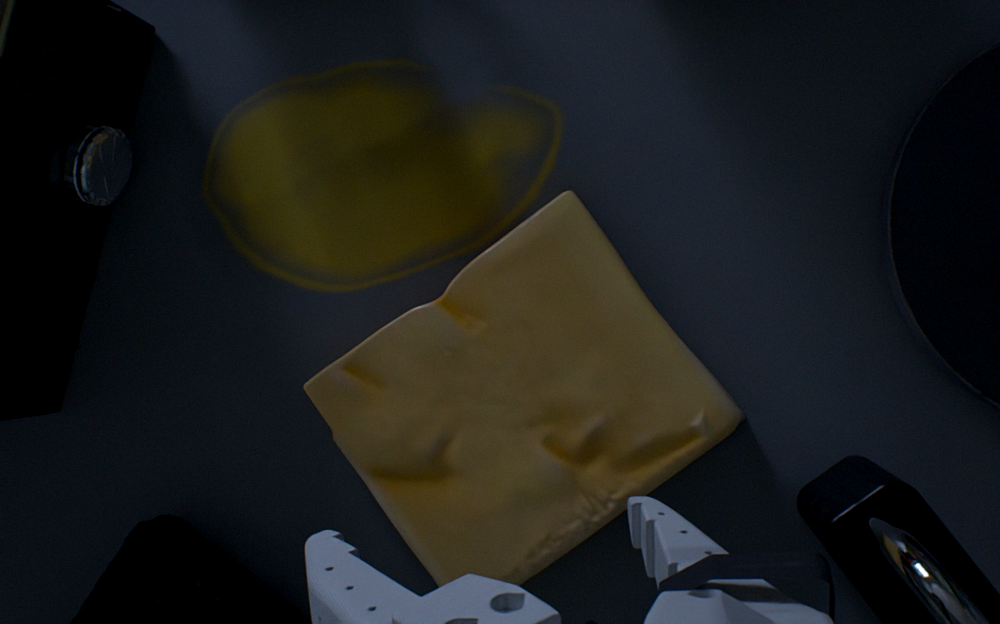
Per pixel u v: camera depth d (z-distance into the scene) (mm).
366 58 316
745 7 293
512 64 306
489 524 278
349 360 289
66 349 324
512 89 306
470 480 280
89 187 301
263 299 319
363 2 317
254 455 317
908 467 279
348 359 289
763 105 291
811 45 289
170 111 328
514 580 278
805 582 283
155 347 326
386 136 313
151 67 330
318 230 316
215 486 319
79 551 328
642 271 296
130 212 329
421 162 310
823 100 288
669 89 297
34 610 330
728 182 292
